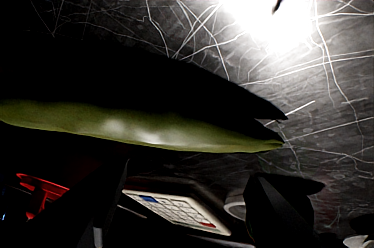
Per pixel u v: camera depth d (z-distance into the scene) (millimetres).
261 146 102
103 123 112
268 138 98
